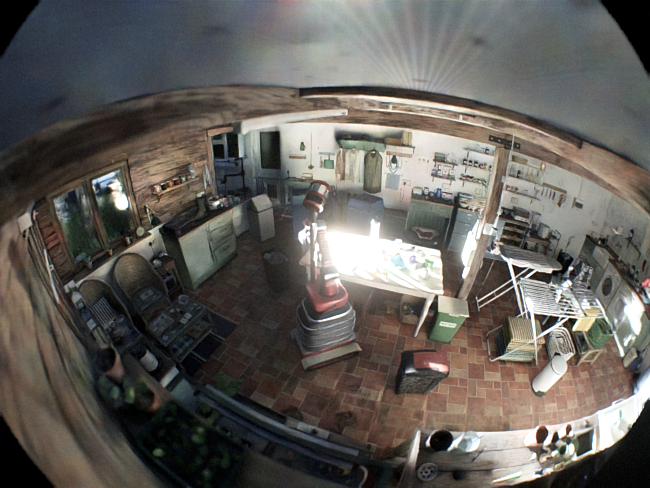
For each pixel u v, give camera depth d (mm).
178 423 339
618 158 261
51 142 183
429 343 2342
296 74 514
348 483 654
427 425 1471
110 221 3140
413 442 777
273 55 287
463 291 2301
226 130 3596
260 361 2188
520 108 493
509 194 3596
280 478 293
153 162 2507
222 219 3425
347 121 2066
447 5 87
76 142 237
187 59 213
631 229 1393
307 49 265
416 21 132
